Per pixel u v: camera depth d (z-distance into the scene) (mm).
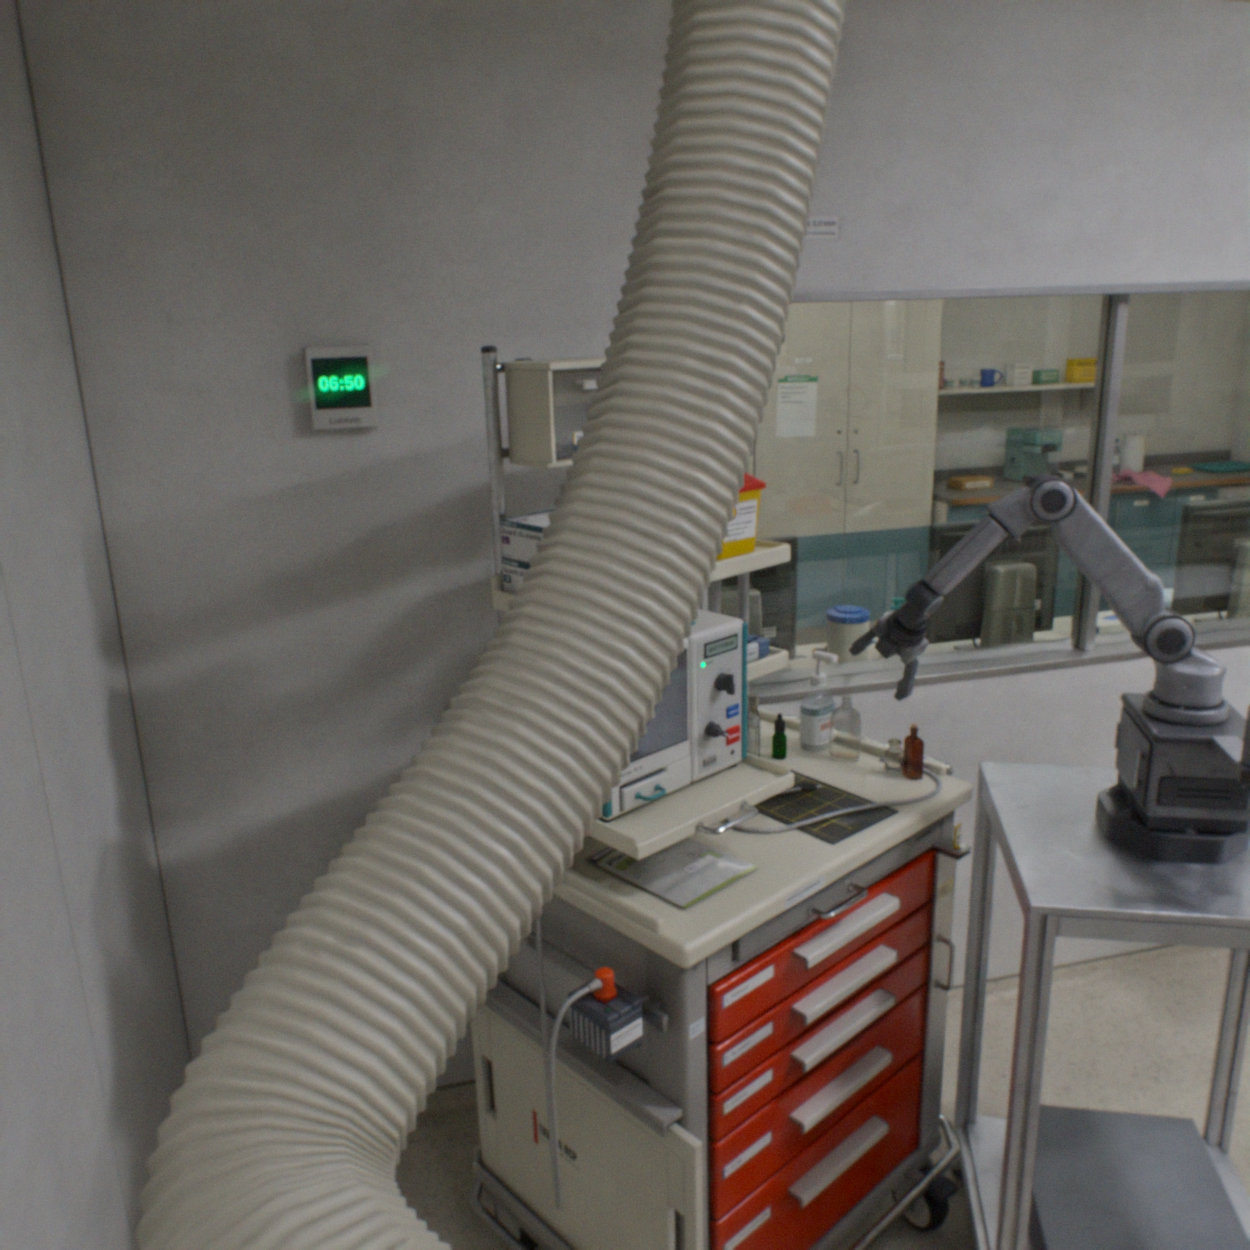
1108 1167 2061
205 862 2322
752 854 1762
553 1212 1928
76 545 1883
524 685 616
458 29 2019
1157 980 3037
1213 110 2452
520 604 659
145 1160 1935
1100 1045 2778
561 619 629
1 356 1564
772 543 2127
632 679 632
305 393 2121
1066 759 2838
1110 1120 2179
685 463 656
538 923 1632
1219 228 2536
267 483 2148
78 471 1950
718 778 1741
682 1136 1593
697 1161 1582
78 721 1781
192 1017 2409
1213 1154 2216
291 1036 501
